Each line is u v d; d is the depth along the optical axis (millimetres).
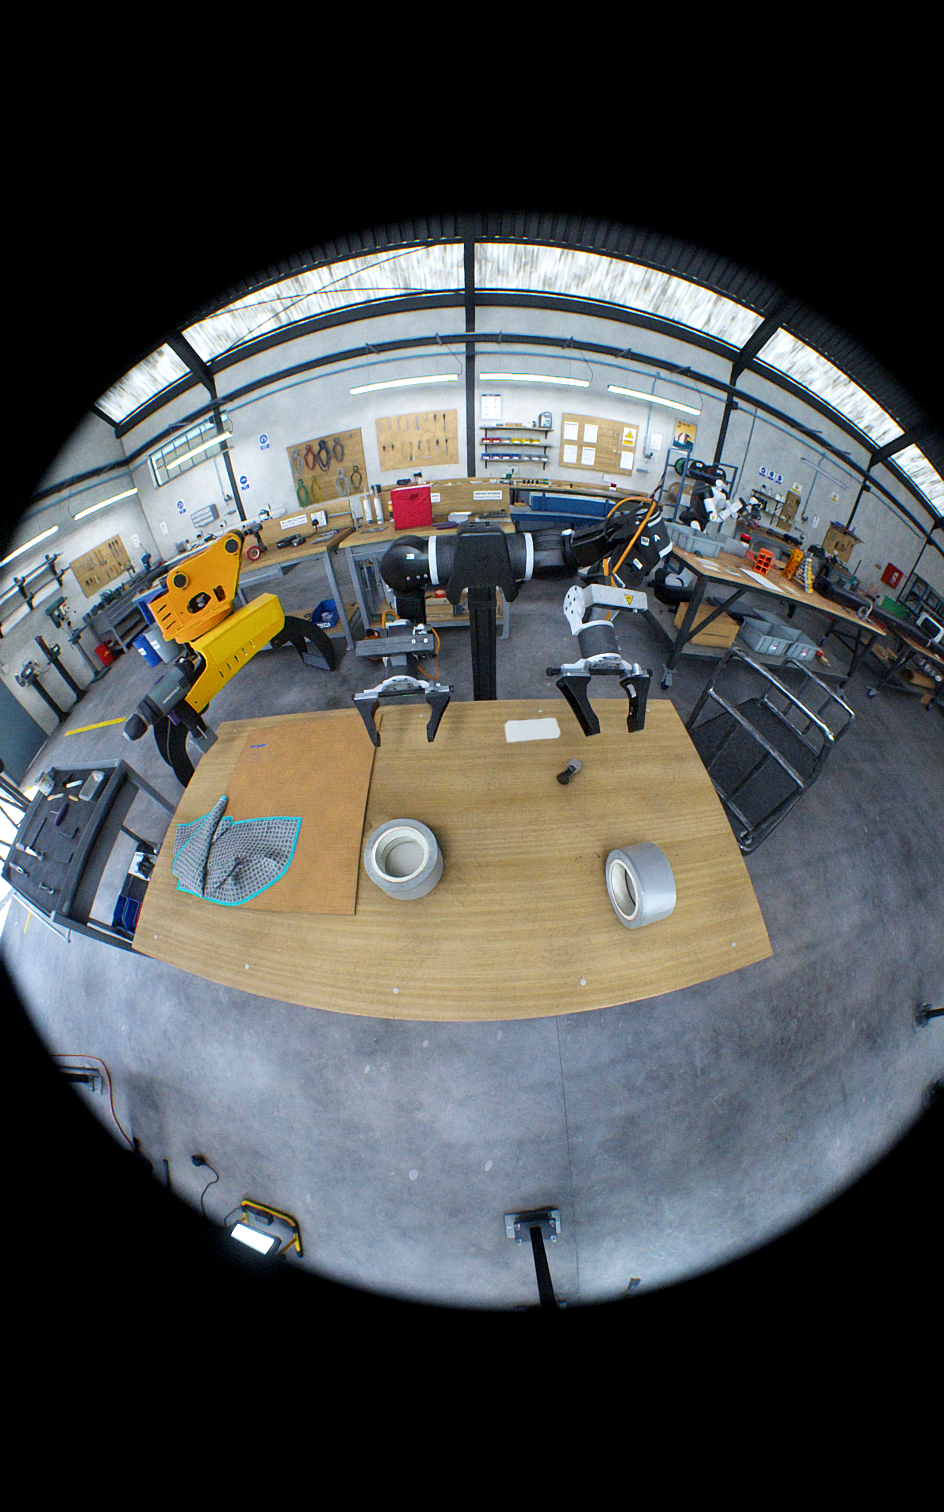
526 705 707
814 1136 438
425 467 3896
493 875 475
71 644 2077
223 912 392
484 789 571
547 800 560
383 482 3984
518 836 517
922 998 639
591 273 1218
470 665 2284
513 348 2425
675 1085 780
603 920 432
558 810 548
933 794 1597
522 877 474
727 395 2598
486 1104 777
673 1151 592
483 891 459
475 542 523
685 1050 868
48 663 1628
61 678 1982
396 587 583
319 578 3680
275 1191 365
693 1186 460
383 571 550
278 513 3938
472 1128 712
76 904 346
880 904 1100
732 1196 373
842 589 1625
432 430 3408
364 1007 342
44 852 347
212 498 3279
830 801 1593
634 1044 911
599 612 409
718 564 1628
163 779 1570
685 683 2262
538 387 2953
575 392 3001
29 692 1387
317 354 1995
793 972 993
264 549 1904
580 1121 727
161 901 375
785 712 1546
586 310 1812
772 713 1673
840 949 1005
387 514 2063
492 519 1937
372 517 2060
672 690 2196
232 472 3068
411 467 3862
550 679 2202
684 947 399
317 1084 746
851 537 4046
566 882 469
